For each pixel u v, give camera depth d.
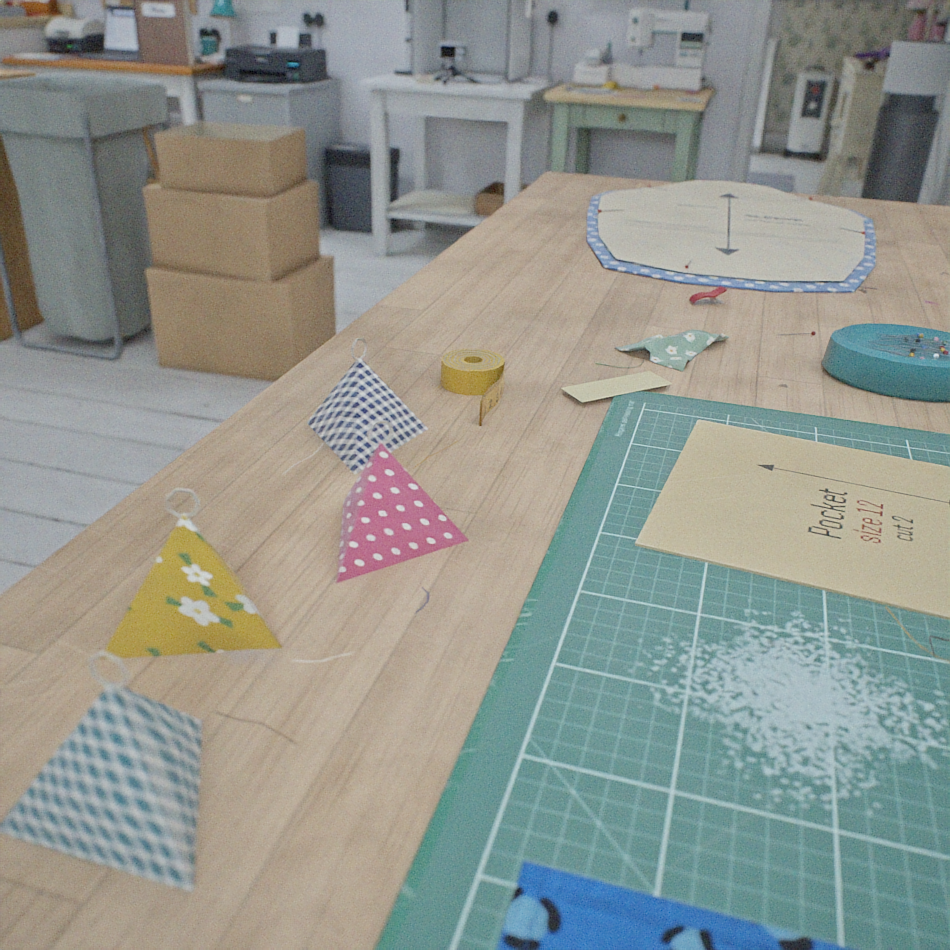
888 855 0.282
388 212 4.181
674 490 0.476
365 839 0.286
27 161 2.874
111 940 0.254
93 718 0.272
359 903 0.266
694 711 0.335
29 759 0.310
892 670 0.358
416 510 0.421
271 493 0.471
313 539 0.435
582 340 0.682
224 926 0.258
